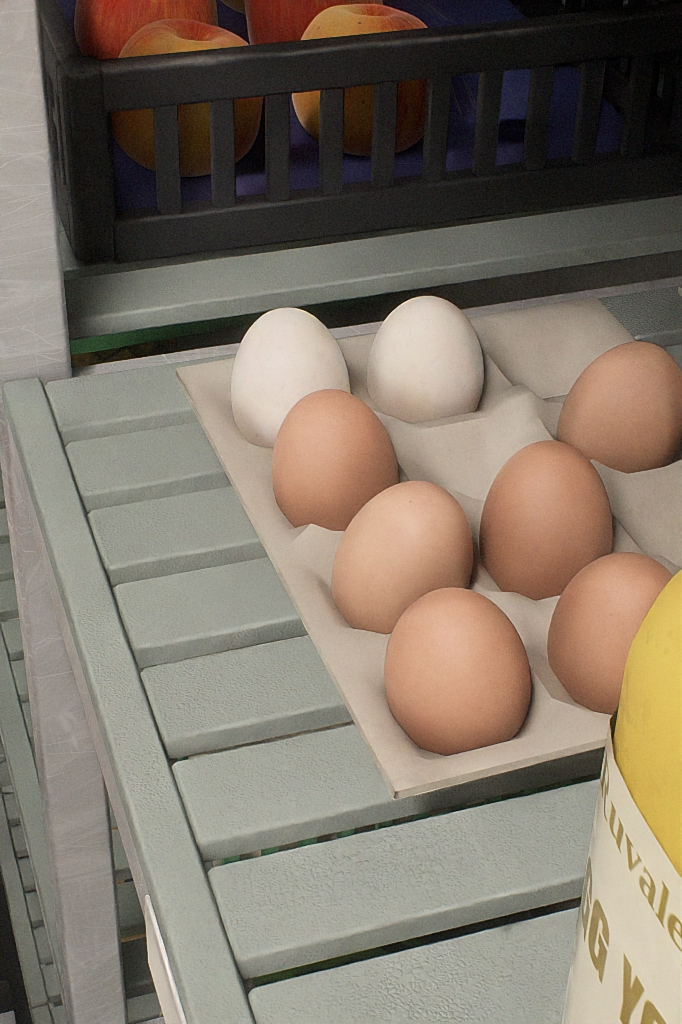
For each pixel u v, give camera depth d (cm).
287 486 57.4
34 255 65.6
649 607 49.8
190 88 71.4
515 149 83.2
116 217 74.3
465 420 62.4
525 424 62.5
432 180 77.6
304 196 76.3
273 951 46.8
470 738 49.6
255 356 60.7
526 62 75.3
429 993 45.7
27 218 64.7
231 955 46.7
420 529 52.5
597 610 50.1
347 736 53.2
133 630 56.8
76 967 90.8
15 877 161.5
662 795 31.0
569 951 46.9
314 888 48.4
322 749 52.7
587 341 67.6
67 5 96.2
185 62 70.9
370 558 53.0
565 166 79.2
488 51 74.4
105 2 82.8
